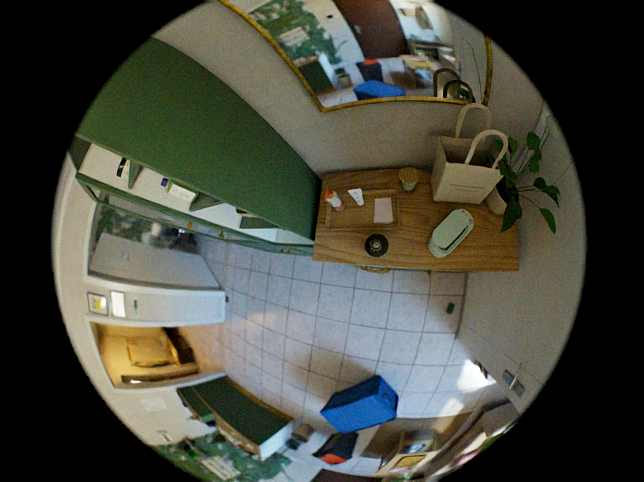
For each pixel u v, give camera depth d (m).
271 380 1.573
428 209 0.544
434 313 1.088
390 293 1.293
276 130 0.527
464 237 0.422
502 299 0.467
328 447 0.765
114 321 0.608
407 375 1.030
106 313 0.531
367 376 1.181
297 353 1.522
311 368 1.420
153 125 0.154
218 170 0.335
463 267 0.448
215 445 0.776
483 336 0.550
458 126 0.265
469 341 0.704
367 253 0.566
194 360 2.432
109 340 0.957
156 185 0.382
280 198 0.560
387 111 0.377
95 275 0.508
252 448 0.626
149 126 0.146
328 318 1.475
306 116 0.453
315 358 1.431
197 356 2.387
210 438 0.905
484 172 0.280
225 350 2.002
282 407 1.419
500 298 0.489
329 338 1.425
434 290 1.133
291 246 0.987
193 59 0.138
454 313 1.004
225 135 0.329
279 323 1.686
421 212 0.555
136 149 0.139
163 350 2.202
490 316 0.546
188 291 1.631
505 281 0.472
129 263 1.117
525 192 0.293
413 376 1.002
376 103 0.358
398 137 0.477
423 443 0.481
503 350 0.307
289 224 0.616
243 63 0.225
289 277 1.744
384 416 0.748
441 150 0.341
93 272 0.494
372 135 0.501
